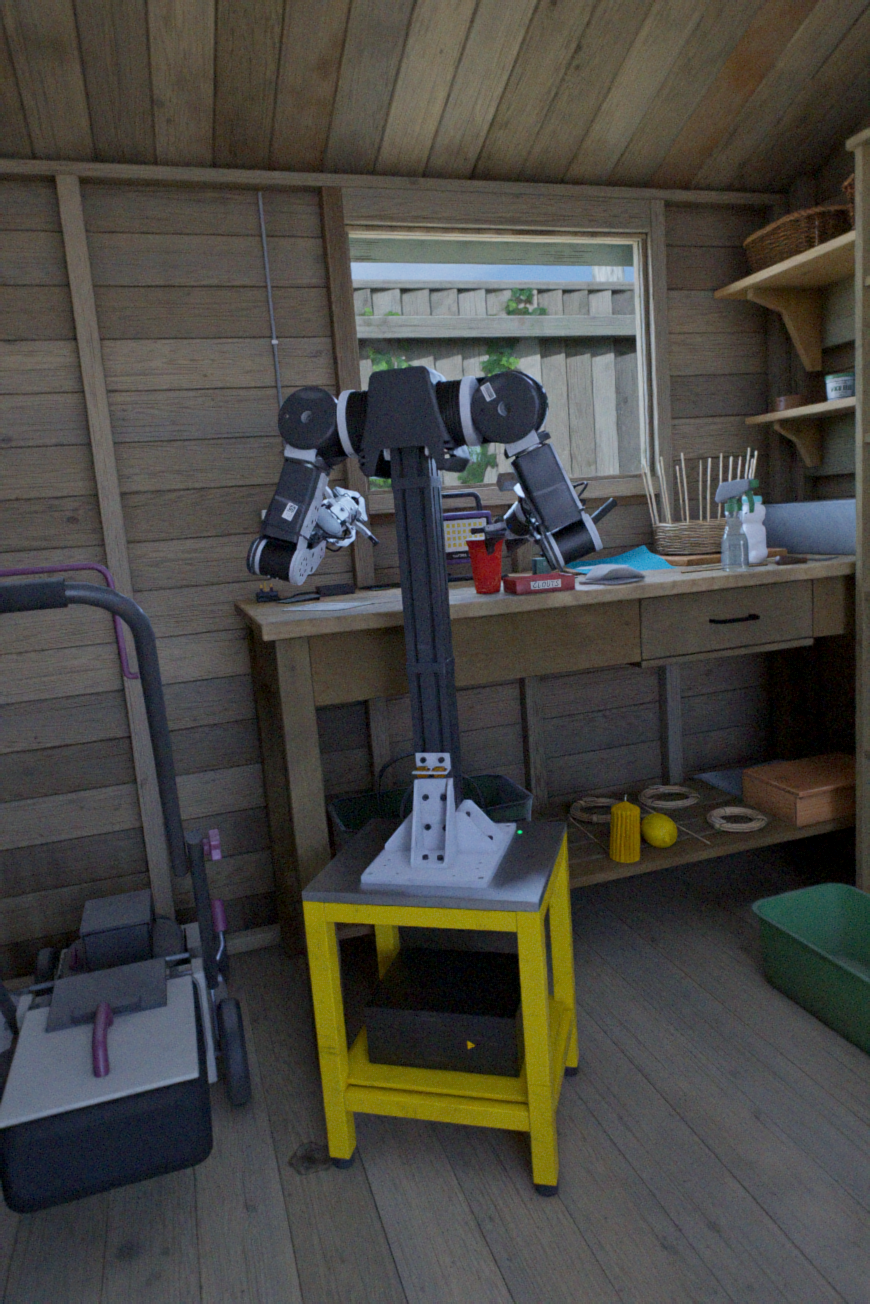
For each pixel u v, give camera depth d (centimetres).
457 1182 134.6
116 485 190.9
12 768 195.7
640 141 207.1
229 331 198.4
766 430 246.3
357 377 206.5
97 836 203.2
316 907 131.9
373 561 215.5
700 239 232.4
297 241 200.6
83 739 199.6
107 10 152.7
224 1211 132.3
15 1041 182.0
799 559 187.2
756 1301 111.1
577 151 207.0
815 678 251.4
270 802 202.9
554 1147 129.3
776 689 250.8
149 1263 123.9
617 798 229.0
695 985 183.9
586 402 312.1
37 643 194.1
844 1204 125.0
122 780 203.5
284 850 205.4
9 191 181.5
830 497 239.1
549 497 127.8
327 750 218.0
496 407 124.9
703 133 208.4
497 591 173.6
